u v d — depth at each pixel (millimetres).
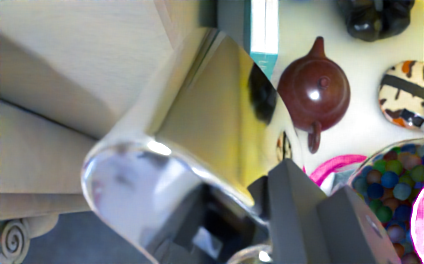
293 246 54
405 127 486
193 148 58
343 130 487
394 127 497
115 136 55
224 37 115
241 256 70
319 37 424
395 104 473
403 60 492
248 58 121
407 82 468
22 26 136
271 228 64
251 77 110
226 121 75
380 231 71
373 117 491
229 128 74
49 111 284
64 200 416
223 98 81
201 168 58
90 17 129
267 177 76
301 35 470
